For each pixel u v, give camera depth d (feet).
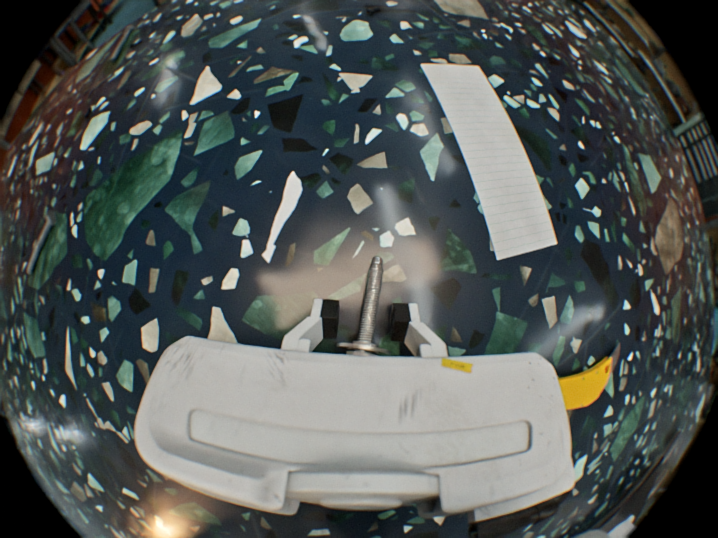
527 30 0.757
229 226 0.605
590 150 0.675
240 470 0.229
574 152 0.668
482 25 0.734
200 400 0.316
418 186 0.628
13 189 0.601
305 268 0.598
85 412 0.517
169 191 0.612
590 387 0.536
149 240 0.595
